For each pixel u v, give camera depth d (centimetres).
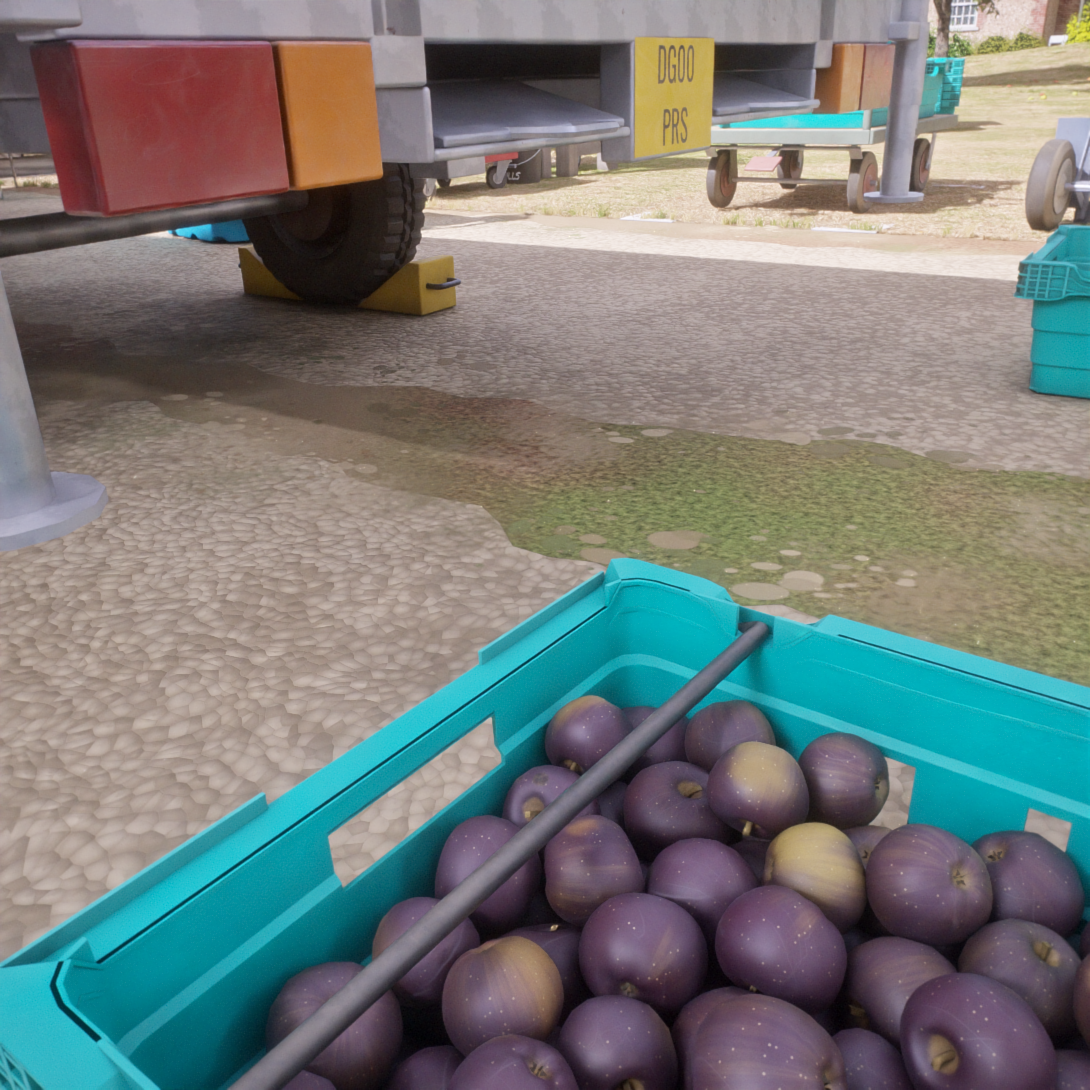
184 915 38.6
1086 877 48.1
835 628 53.3
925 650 51.0
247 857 40.8
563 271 263.4
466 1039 39.0
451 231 337.4
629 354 184.8
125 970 37.0
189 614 99.5
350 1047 38.8
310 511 122.1
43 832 71.2
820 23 135.0
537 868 47.4
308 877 43.6
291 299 241.3
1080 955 44.1
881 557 105.9
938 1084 36.0
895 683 51.4
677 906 43.0
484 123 86.7
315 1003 39.9
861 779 49.3
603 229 330.3
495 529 115.6
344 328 211.2
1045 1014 39.8
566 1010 43.6
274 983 42.6
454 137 81.0
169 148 59.3
